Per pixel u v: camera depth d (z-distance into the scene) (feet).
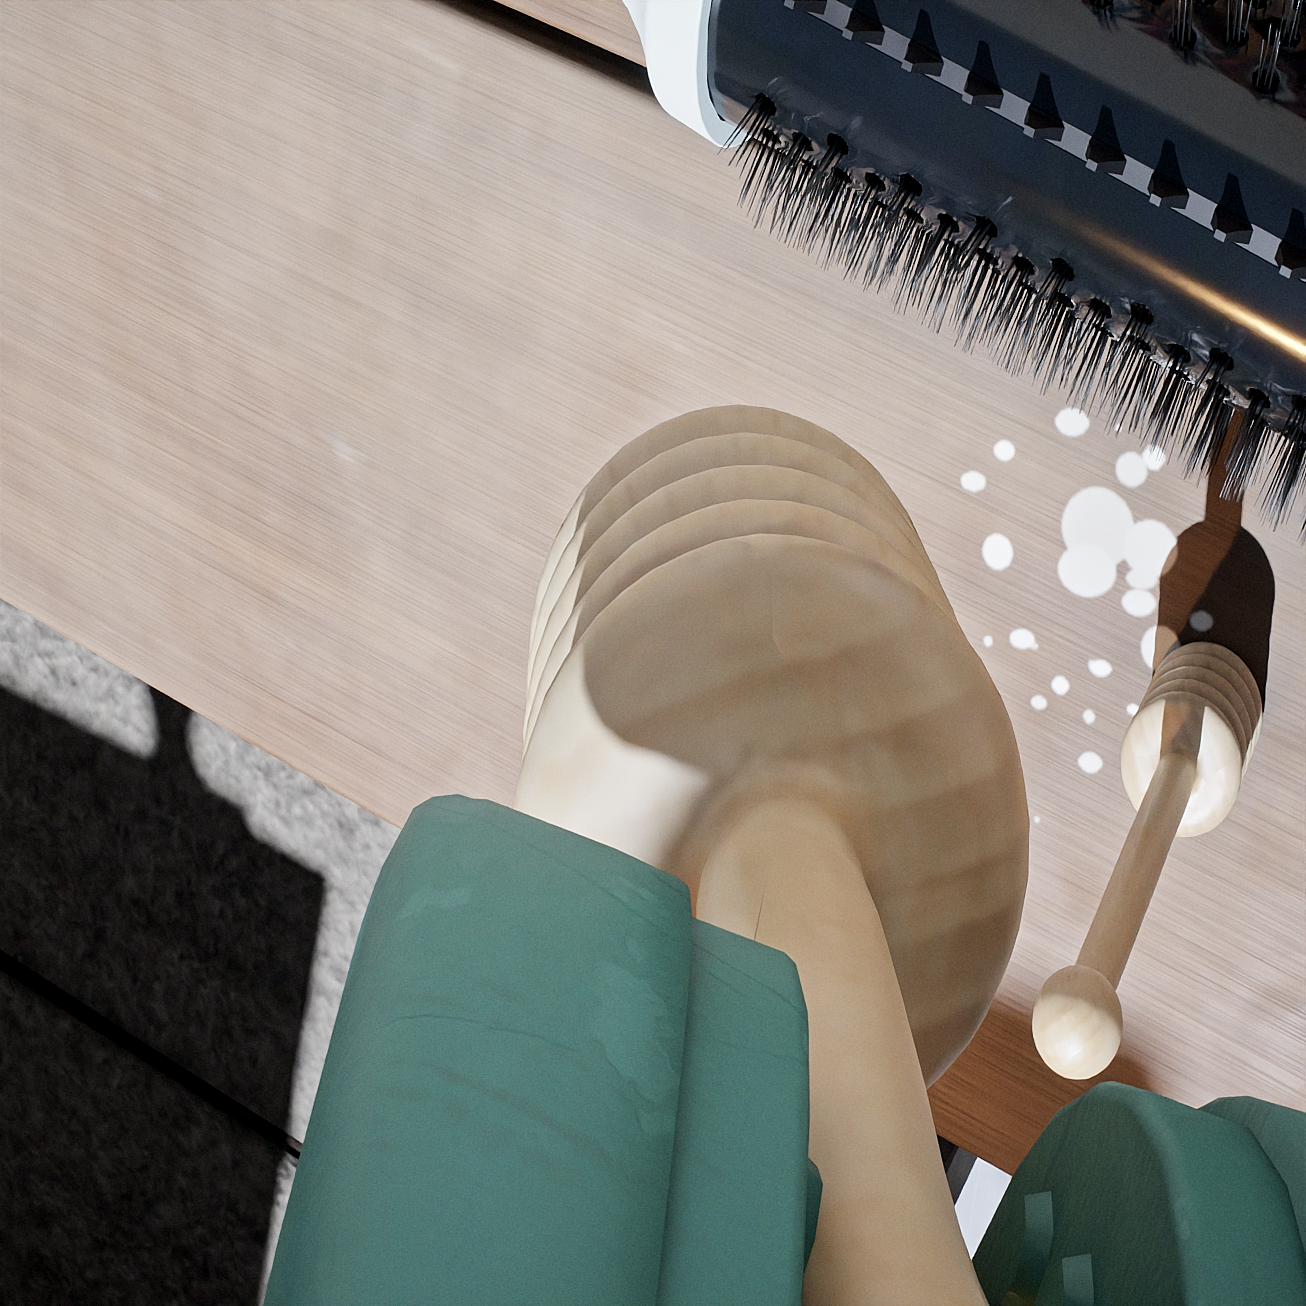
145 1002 4.976
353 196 1.449
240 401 1.523
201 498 1.556
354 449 1.496
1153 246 1.050
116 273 1.538
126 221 1.524
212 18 1.458
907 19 1.080
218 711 1.597
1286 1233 0.177
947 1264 0.184
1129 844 1.129
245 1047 4.888
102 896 4.956
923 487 1.343
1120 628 1.315
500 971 0.167
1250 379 1.060
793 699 0.280
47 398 1.589
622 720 0.281
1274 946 1.325
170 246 1.515
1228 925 1.333
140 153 1.506
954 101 1.078
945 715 0.282
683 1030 0.168
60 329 1.570
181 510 1.566
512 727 1.501
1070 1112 0.209
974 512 1.334
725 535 0.298
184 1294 5.158
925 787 0.283
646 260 1.378
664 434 0.352
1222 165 1.025
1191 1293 0.169
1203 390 1.105
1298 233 1.014
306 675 1.558
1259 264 1.026
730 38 1.131
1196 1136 0.186
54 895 5.008
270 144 1.464
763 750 0.282
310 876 4.702
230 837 4.764
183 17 1.466
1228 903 1.330
